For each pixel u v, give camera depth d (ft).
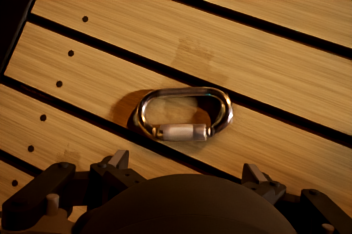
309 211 0.554
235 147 1.211
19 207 0.405
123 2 1.354
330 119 1.160
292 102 1.189
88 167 1.306
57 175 0.522
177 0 1.324
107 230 0.246
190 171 1.231
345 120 1.151
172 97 1.272
